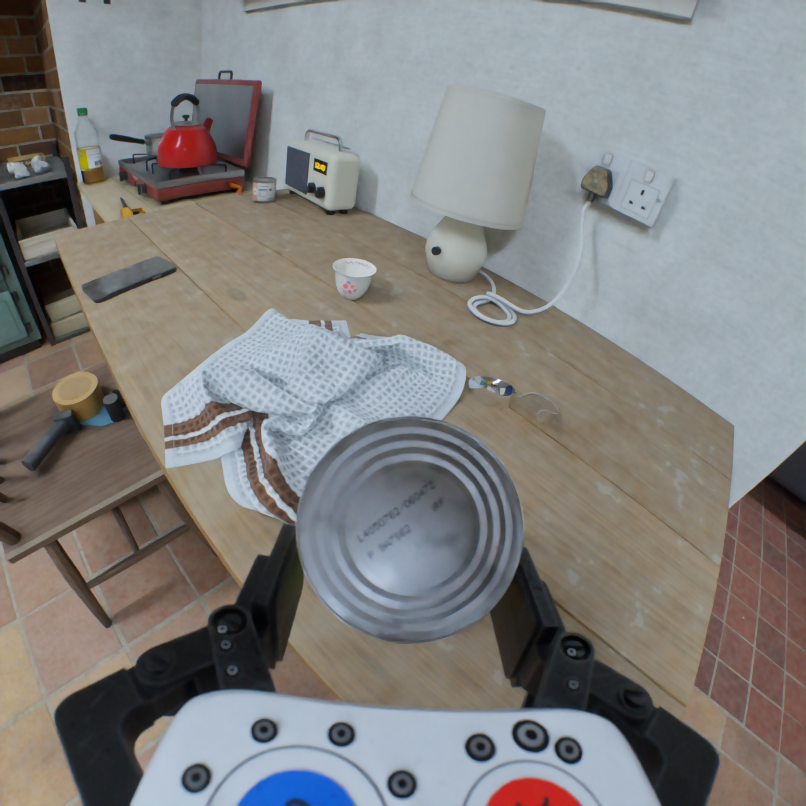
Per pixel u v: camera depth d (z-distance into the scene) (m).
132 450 0.663
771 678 0.862
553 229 0.666
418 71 0.681
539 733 0.061
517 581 0.116
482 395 0.452
